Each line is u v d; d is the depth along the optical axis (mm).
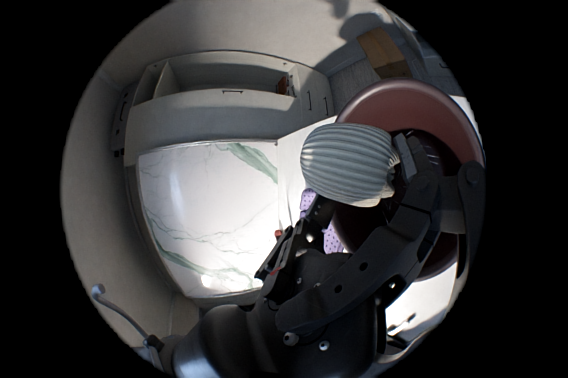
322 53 628
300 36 452
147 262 922
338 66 757
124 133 400
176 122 594
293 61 820
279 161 787
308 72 865
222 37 403
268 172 811
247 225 816
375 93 98
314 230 92
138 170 462
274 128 870
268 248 913
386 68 280
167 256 610
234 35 412
